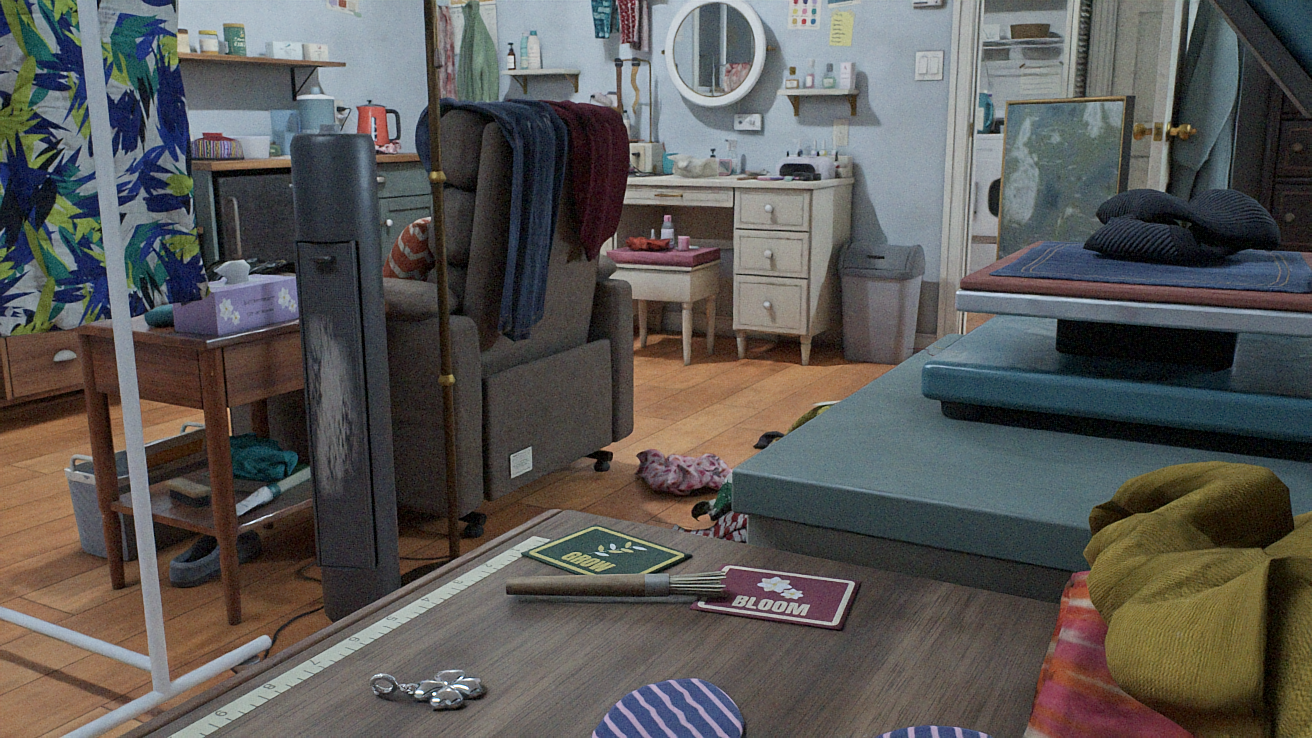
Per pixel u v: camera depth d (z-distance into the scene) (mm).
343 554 2036
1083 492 600
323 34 5202
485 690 474
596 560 611
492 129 2530
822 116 4887
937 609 551
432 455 2611
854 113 4811
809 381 4364
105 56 1667
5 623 2278
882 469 642
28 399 3708
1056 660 377
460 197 2630
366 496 1999
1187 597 304
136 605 2360
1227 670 279
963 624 534
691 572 597
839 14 4764
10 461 3377
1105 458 660
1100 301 668
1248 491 363
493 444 2702
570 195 2850
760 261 4612
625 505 2961
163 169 1798
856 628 530
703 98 5017
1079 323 751
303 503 2393
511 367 2850
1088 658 383
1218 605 293
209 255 4244
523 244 2635
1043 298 683
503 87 5679
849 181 4786
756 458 664
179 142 1802
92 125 1598
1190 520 365
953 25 4528
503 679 483
